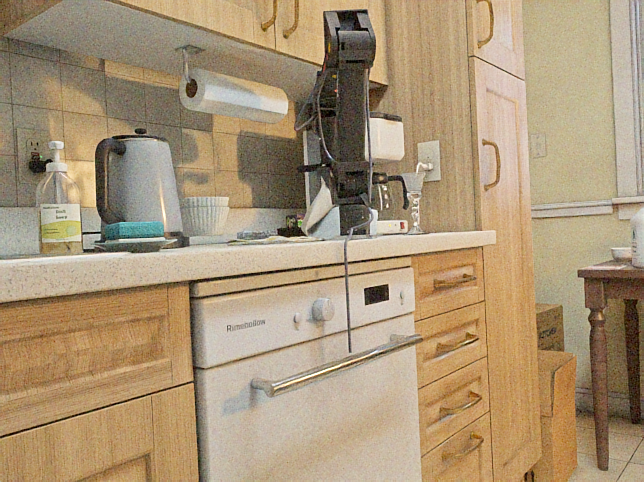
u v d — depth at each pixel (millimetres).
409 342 1131
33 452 636
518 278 1803
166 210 1100
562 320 2776
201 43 1295
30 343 645
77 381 679
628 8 2618
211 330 817
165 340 779
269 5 1357
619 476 2081
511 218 1773
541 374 1954
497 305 1678
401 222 1590
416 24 1699
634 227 2080
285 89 1742
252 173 1740
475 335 1474
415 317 1296
